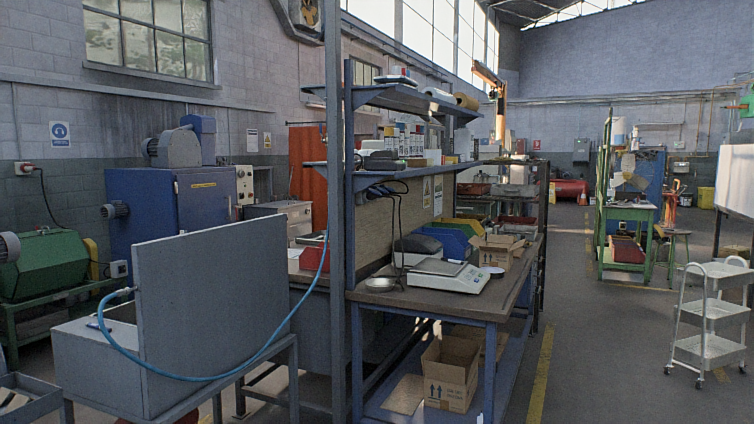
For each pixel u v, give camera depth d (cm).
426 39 1273.1
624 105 1230.9
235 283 183.8
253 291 194.5
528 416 256.9
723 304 310.5
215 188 425.3
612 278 530.1
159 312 150.8
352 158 206.1
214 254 172.3
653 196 691.4
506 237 269.6
